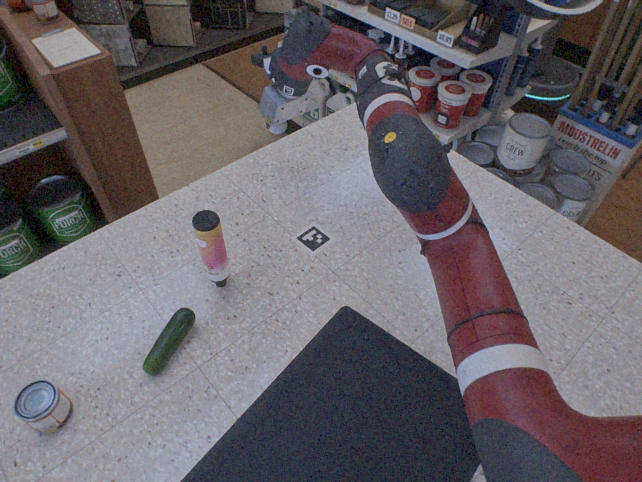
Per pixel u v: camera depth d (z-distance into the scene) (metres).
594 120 1.871
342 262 1.043
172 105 3.051
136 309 0.950
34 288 0.981
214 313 0.947
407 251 1.068
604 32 1.686
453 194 0.639
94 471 0.736
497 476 0.439
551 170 1.861
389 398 0.825
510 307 0.555
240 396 0.828
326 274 1.019
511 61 1.902
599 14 2.951
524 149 1.687
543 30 1.942
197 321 0.933
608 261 1.055
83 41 1.350
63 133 1.230
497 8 1.666
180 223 1.119
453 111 1.890
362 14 1.949
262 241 1.083
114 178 1.558
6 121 1.239
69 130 1.225
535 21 1.926
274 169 1.263
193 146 2.746
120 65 3.146
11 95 1.262
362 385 0.841
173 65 3.319
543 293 0.991
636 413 0.811
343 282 1.005
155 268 1.024
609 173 1.908
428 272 1.027
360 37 0.887
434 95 2.008
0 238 1.292
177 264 1.033
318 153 1.314
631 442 0.416
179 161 2.648
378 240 1.090
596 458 0.404
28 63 1.167
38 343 0.892
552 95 2.837
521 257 1.060
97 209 1.617
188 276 1.010
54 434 0.775
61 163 1.665
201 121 2.926
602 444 0.416
